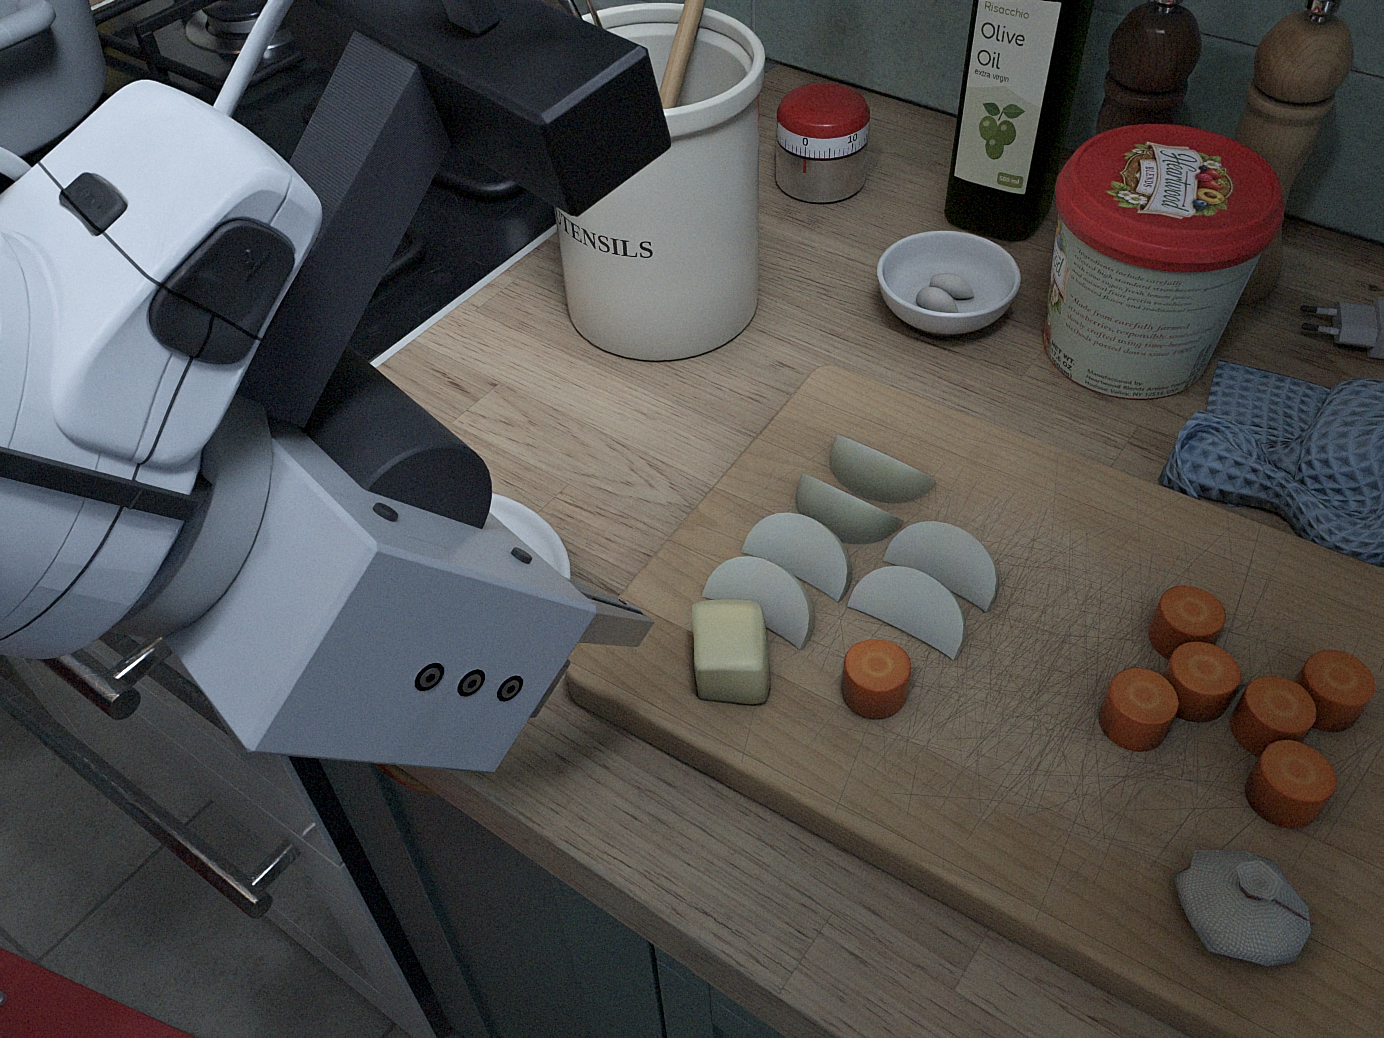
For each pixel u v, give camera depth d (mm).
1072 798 489
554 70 251
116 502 241
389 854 892
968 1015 454
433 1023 1223
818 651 543
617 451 667
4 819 1556
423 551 278
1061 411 676
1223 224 600
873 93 922
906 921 480
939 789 494
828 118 783
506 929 856
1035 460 620
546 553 603
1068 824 482
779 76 945
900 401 654
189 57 1022
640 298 682
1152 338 643
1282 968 440
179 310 241
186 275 239
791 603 544
